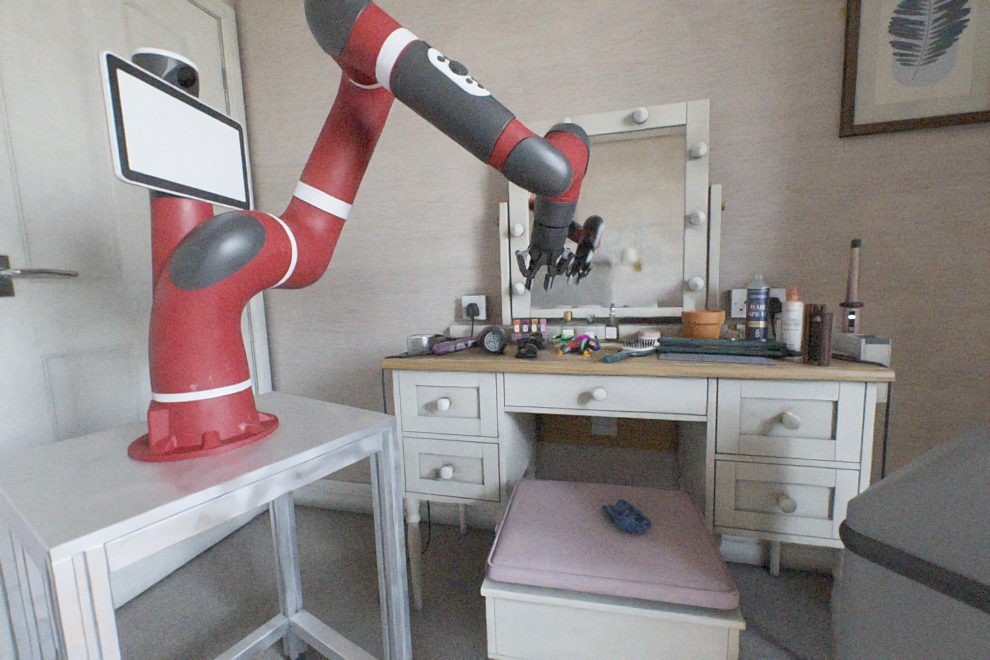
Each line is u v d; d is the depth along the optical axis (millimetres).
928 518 463
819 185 1206
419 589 1211
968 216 1126
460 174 1479
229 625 1184
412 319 1597
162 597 1301
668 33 1259
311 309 1712
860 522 519
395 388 1129
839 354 938
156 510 476
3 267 1014
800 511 911
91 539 430
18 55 1047
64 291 1132
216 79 1564
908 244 1168
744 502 939
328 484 1784
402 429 1145
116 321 1250
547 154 630
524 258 881
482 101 613
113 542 446
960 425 1187
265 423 736
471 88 612
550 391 1017
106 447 672
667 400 948
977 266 1134
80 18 1174
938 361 1182
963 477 436
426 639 1116
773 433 906
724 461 932
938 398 1193
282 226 706
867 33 1127
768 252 1260
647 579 683
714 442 933
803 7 1165
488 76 1413
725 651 664
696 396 931
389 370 1651
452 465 1110
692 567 699
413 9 1452
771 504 925
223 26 1581
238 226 629
